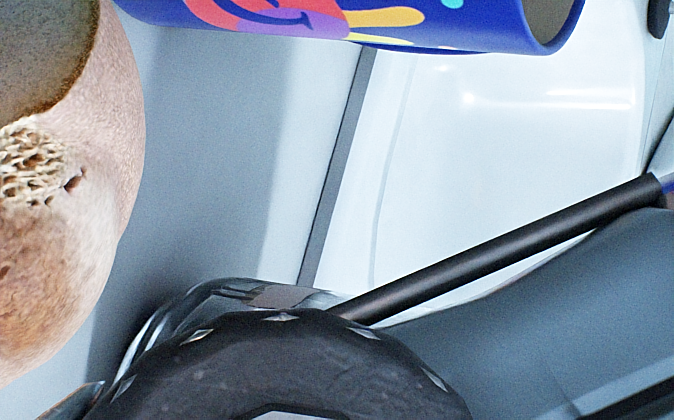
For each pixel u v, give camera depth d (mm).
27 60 214
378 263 813
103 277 227
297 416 60
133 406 60
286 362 61
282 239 388
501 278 852
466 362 68
